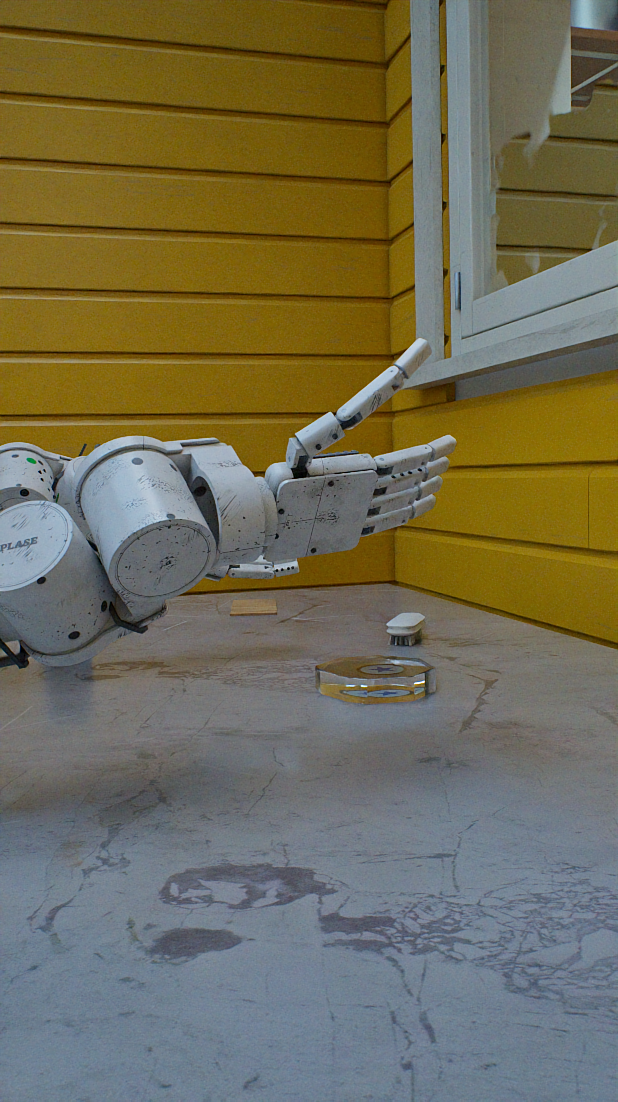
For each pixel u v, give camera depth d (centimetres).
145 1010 40.5
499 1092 34.6
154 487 64.0
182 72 200.2
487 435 170.8
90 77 195.2
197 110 202.2
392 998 40.9
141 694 99.9
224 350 205.8
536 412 153.5
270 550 71.3
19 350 194.5
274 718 88.6
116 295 199.8
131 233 199.9
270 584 211.5
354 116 210.8
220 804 65.7
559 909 48.8
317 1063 36.6
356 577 216.9
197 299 204.3
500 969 43.1
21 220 193.1
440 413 190.7
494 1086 34.9
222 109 203.0
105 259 198.0
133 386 201.0
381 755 76.2
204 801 66.4
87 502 66.1
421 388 196.3
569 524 145.3
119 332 199.6
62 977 43.4
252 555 67.9
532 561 156.9
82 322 197.5
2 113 191.0
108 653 123.9
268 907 49.9
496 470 169.7
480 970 43.1
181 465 69.4
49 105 193.5
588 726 83.2
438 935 46.4
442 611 153.6
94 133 196.0
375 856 56.2
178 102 200.3
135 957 45.0
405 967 43.5
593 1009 39.7
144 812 64.5
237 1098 34.6
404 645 124.3
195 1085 35.4
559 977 42.3
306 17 206.6
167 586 66.0
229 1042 38.1
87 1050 37.8
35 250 194.2
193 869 55.0
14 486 101.8
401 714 88.9
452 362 171.6
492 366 158.0
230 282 205.4
